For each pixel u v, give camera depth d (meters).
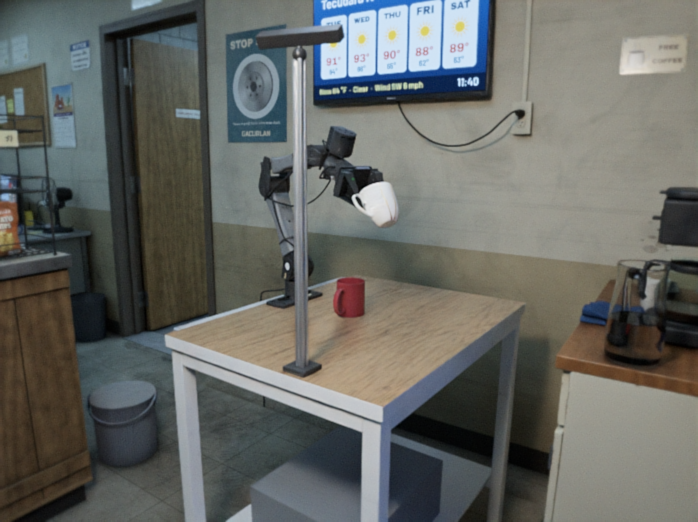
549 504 1.193
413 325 1.384
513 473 2.108
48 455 1.734
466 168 2.080
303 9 2.387
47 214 4.041
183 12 2.813
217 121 2.815
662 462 1.036
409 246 2.283
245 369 1.134
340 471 1.434
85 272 3.705
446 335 1.308
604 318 1.322
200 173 3.985
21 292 1.593
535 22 1.842
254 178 2.730
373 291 1.731
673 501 1.035
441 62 1.991
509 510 1.879
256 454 2.239
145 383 2.289
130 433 2.106
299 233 1.019
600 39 1.734
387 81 2.132
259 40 0.970
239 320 1.414
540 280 1.988
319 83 2.320
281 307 1.526
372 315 1.469
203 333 1.307
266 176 1.589
